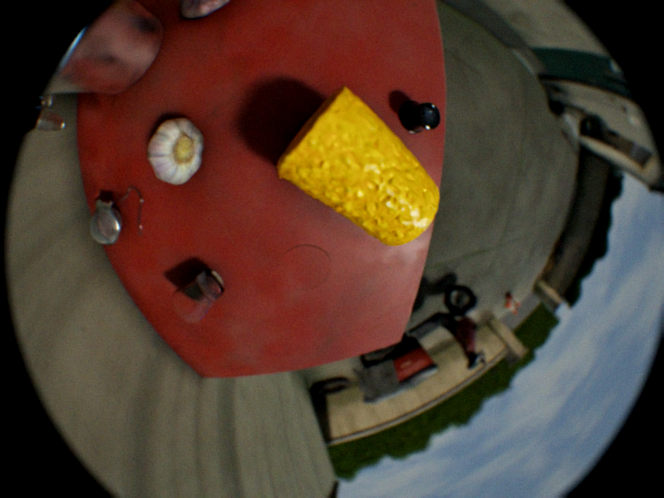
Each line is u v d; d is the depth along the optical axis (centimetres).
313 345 33.4
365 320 33.5
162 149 9.4
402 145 13.1
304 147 10.3
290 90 13.9
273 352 31.7
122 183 11.7
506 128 131.2
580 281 339.1
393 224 15.3
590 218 255.3
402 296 33.1
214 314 24.0
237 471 21.9
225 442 26.3
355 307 30.8
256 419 50.1
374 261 26.9
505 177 164.0
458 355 346.4
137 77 6.3
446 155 132.8
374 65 14.1
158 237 16.4
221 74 10.9
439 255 188.6
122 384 10.1
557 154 180.3
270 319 27.2
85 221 9.7
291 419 98.1
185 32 6.3
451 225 172.5
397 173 12.6
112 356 10.6
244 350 29.6
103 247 13.5
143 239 15.7
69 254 6.7
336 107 9.4
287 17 9.1
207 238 18.7
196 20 5.8
